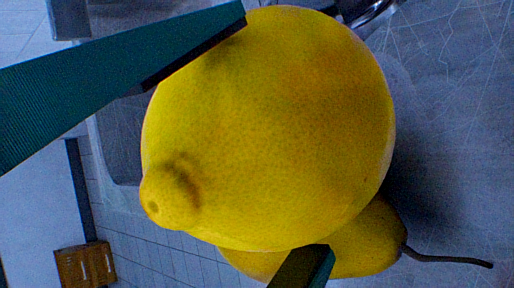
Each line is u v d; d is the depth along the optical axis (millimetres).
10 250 3915
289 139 94
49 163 4050
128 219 3475
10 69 55
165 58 77
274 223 101
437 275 188
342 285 236
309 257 122
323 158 98
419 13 168
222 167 92
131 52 71
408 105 181
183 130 93
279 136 93
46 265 4089
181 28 80
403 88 181
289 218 101
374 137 107
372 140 106
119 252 3846
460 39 158
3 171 54
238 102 92
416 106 179
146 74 73
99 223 4144
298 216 102
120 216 3614
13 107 55
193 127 92
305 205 101
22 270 3978
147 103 733
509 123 152
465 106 163
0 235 3864
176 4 666
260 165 93
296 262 122
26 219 3973
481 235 169
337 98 99
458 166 170
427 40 168
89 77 64
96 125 699
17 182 3913
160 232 3020
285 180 96
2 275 3871
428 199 184
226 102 92
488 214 165
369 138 105
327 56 100
